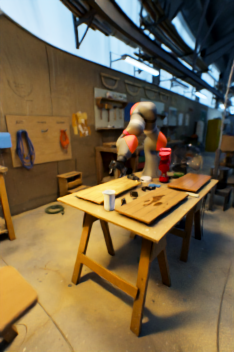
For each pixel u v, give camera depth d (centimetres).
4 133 222.2
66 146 311.3
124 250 191.5
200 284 147.9
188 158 221.5
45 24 275.2
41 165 284.6
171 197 127.3
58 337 112.0
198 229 202.0
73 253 186.6
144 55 399.6
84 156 349.0
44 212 277.2
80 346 107.6
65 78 287.1
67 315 123.0
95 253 186.8
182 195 131.2
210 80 963.4
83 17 274.5
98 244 201.3
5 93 227.2
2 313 51.1
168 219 104.5
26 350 109.9
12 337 113.9
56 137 293.5
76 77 302.4
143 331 113.6
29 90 248.3
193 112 765.6
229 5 629.1
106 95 361.2
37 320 121.1
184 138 676.2
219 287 145.1
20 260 174.6
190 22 621.7
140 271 112.5
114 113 389.1
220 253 185.3
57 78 276.6
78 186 330.3
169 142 482.2
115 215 108.9
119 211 107.2
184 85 536.7
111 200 112.4
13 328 112.3
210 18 638.4
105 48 366.8
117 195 141.4
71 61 289.1
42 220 253.1
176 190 153.2
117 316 122.4
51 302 132.2
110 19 217.2
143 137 456.1
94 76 331.3
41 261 174.2
